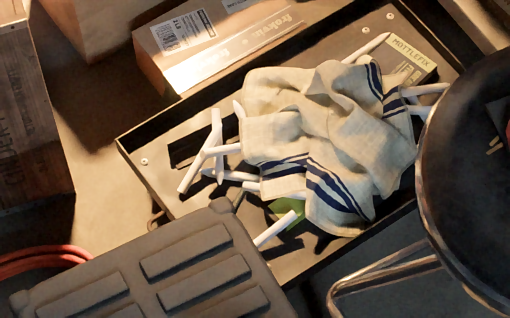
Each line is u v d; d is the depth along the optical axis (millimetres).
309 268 1939
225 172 2036
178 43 2230
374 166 1978
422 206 1454
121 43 2334
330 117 2027
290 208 1994
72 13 2220
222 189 2037
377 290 2099
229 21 2250
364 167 1993
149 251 1697
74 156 2238
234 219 1716
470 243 1403
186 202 2028
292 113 2030
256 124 2028
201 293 1658
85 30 2246
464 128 1460
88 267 1688
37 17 2386
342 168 2004
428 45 2158
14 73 1889
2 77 1887
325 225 1981
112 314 1647
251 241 1701
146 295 1666
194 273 1679
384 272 1803
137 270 1684
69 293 1670
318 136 2021
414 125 2078
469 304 2082
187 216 1720
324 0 2384
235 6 2264
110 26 2279
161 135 2089
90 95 2298
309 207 1960
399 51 2132
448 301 2085
